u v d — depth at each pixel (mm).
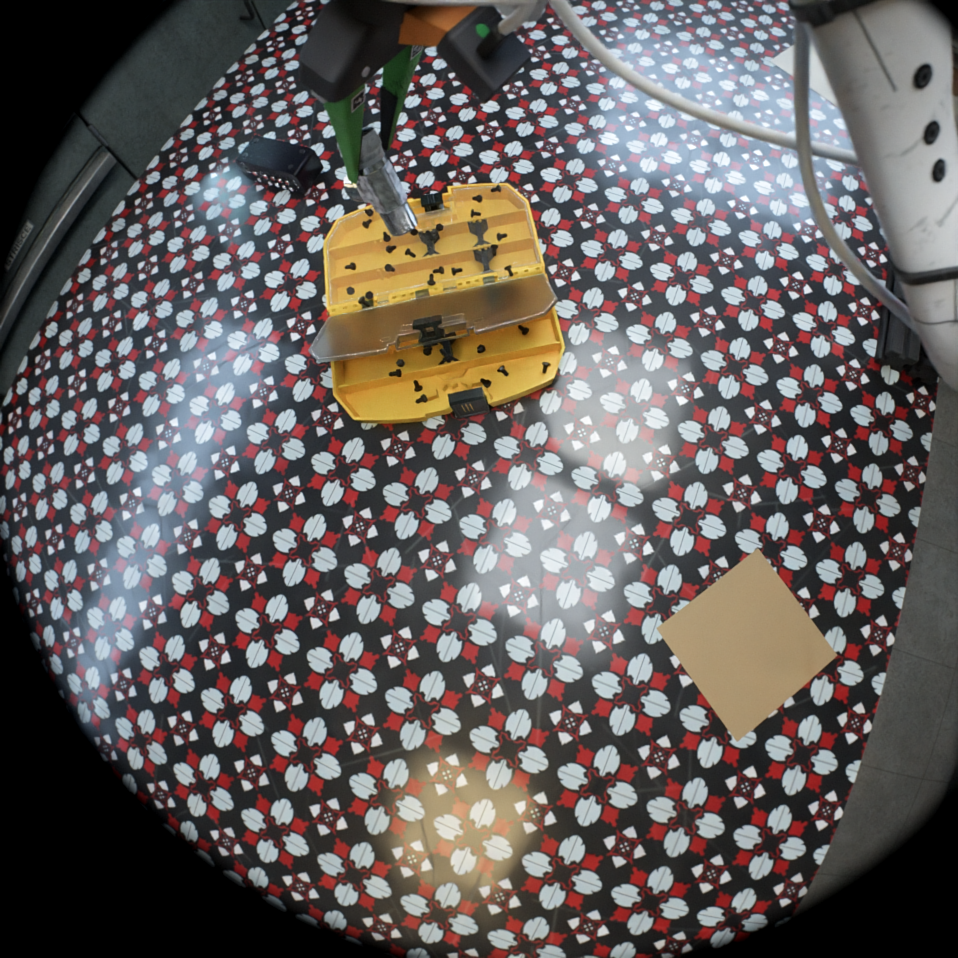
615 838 464
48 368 638
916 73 119
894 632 519
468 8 221
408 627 532
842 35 119
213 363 633
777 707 499
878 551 547
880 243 675
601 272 664
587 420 601
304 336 642
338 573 551
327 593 544
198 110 786
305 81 239
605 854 459
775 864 448
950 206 152
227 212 710
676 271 662
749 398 607
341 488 580
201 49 865
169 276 677
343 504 574
